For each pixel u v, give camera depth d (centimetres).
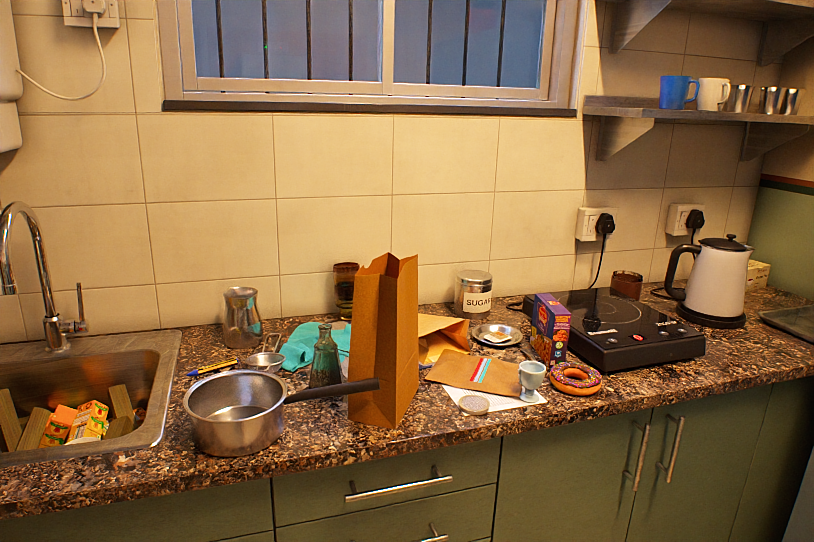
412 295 98.6
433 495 102.8
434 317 133.2
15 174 112.5
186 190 124.3
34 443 104.7
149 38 112.8
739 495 134.4
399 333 91.2
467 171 144.5
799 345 131.0
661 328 124.4
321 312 143.7
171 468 82.4
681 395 109.7
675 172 166.0
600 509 118.7
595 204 160.3
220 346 123.8
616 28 144.5
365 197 138.0
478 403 101.3
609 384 111.0
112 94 113.8
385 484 98.0
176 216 125.3
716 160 169.7
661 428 116.8
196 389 92.1
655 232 170.6
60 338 117.8
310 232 136.3
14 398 114.7
